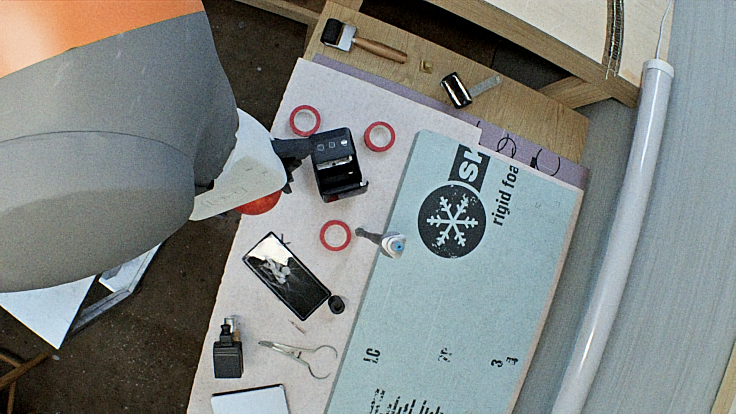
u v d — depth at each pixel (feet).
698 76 2.360
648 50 2.630
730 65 2.113
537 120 3.305
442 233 2.785
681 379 1.915
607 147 3.119
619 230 2.467
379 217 2.789
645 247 2.476
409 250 2.740
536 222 2.945
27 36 0.331
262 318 2.640
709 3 2.345
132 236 0.483
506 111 3.239
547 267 2.980
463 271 2.830
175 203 0.507
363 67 2.975
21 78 0.341
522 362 2.967
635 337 2.323
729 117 2.066
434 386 2.817
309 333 2.712
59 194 0.371
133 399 5.069
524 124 3.278
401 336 2.750
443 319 2.811
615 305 2.443
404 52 3.038
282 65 5.392
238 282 2.599
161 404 5.162
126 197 0.430
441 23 5.864
